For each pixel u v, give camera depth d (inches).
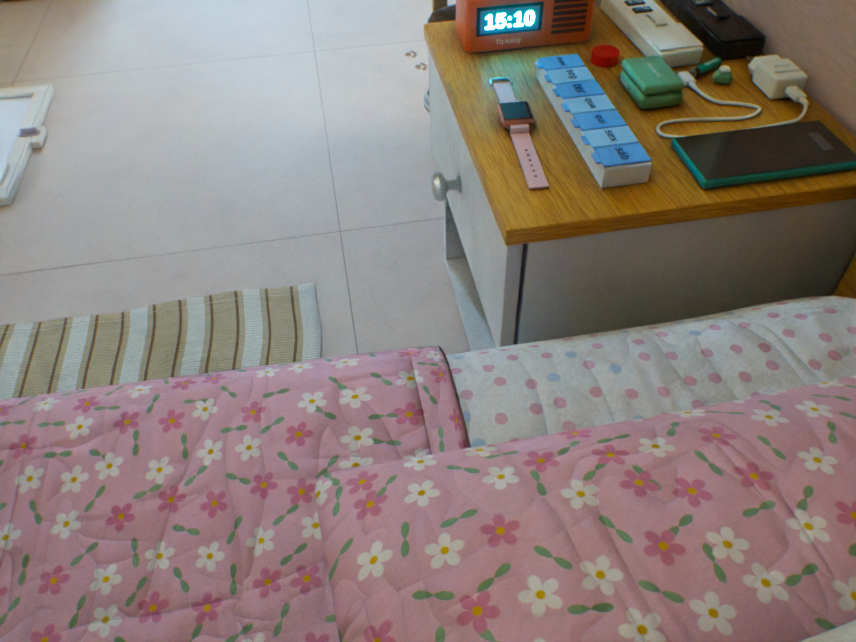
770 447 15.02
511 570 12.99
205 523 18.09
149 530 18.07
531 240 23.58
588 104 26.74
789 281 27.95
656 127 27.18
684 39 30.39
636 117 27.71
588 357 21.54
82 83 72.81
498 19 30.68
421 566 13.56
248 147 63.89
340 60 75.13
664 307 27.71
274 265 52.77
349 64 74.46
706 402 20.20
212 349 46.83
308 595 16.59
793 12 29.16
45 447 19.70
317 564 17.08
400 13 82.95
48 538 18.05
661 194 24.25
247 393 20.71
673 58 30.05
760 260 26.72
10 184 59.27
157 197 58.95
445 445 19.27
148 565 17.50
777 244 26.24
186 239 55.08
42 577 17.40
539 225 23.24
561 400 20.29
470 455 16.14
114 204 58.40
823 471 14.39
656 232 24.65
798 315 22.59
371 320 48.63
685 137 25.96
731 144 25.58
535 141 26.69
